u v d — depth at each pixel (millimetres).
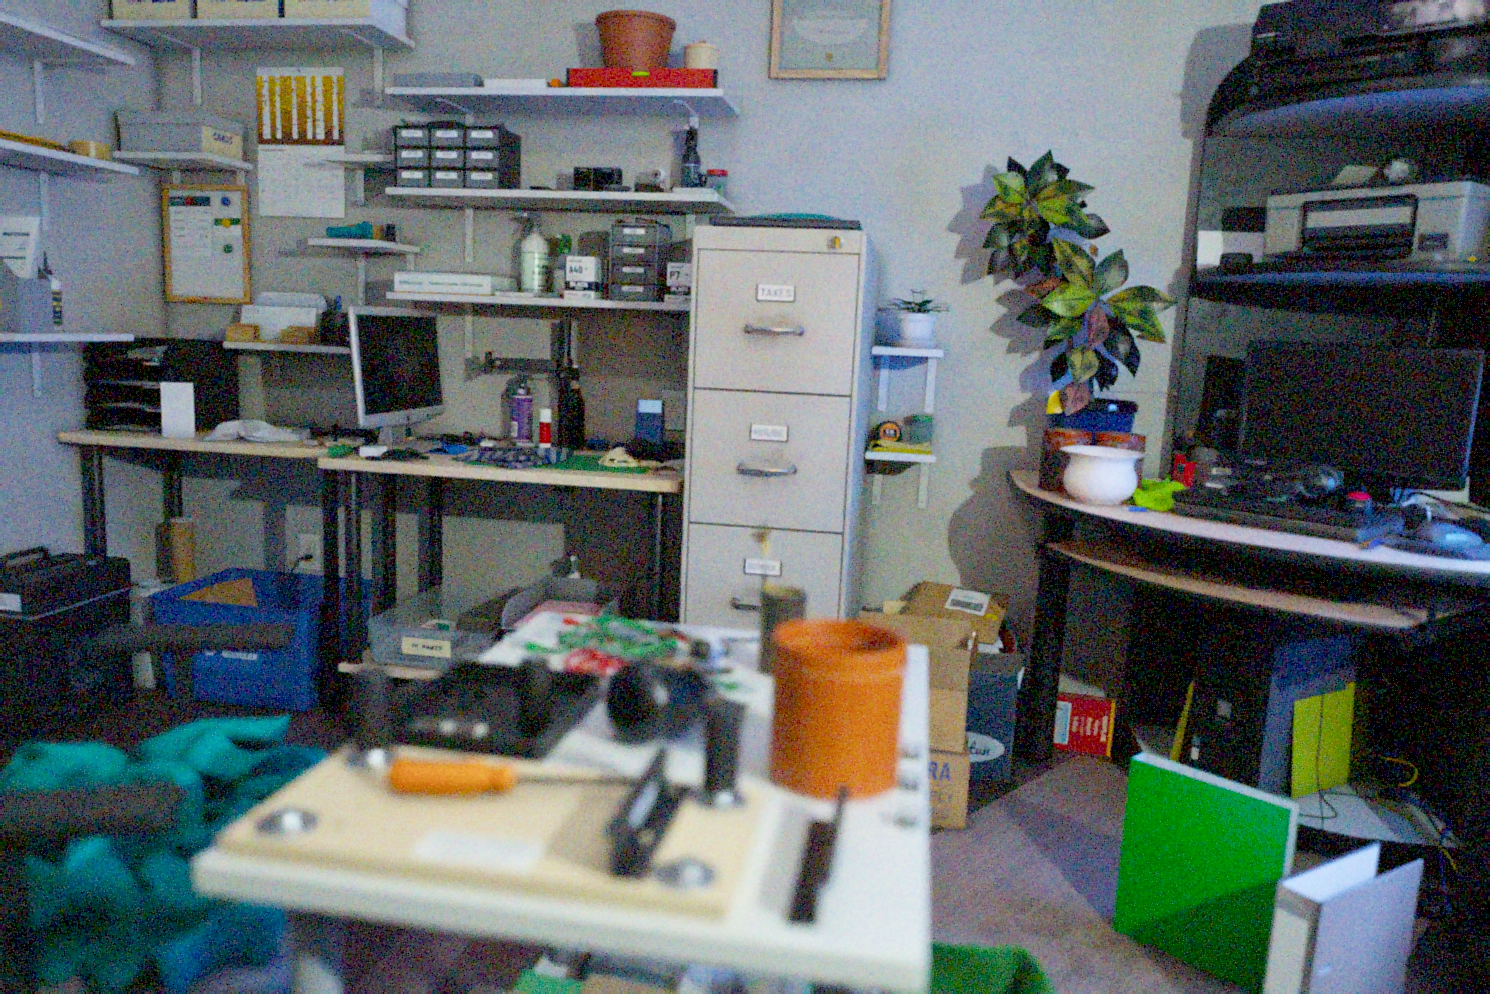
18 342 2844
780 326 2382
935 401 3027
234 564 3480
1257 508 2181
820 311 2363
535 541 3292
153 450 3379
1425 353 2293
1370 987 1684
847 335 2361
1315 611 2013
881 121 2940
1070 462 2456
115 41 3102
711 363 2421
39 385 2916
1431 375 2289
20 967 955
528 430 3160
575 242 3134
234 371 3313
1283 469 2513
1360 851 1735
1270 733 2422
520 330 3201
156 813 934
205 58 3243
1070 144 2868
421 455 2781
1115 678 3055
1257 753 2406
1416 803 2441
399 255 3231
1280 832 1827
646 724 1018
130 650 1419
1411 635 1906
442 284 2961
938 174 2936
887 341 3025
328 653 2986
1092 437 2739
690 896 744
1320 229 2402
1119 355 2692
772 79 2973
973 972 1440
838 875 814
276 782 1329
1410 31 2188
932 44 2889
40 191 2876
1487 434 2443
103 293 3127
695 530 2485
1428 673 2512
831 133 2967
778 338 2387
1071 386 2724
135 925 1028
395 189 2933
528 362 3102
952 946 1422
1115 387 2939
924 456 2797
